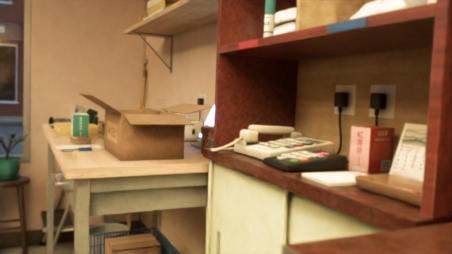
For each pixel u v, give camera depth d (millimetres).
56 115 2878
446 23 576
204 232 2078
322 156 951
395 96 1008
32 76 2795
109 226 2544
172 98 2540
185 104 1581
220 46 1240
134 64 3071
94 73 2959
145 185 1246
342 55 1163
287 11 1182
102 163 1218
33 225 2874
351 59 1143
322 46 980
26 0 2800
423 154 851
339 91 1184
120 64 3029
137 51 3073
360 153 942
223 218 1201
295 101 1369
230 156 1109
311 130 1296
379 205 660
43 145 2859
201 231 2113
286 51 1113
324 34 807
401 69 993
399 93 998
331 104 1214
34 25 2775
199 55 2153
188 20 1983
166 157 1329
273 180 910
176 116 1312
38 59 2802
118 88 3037
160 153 1319
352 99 1137
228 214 1172
